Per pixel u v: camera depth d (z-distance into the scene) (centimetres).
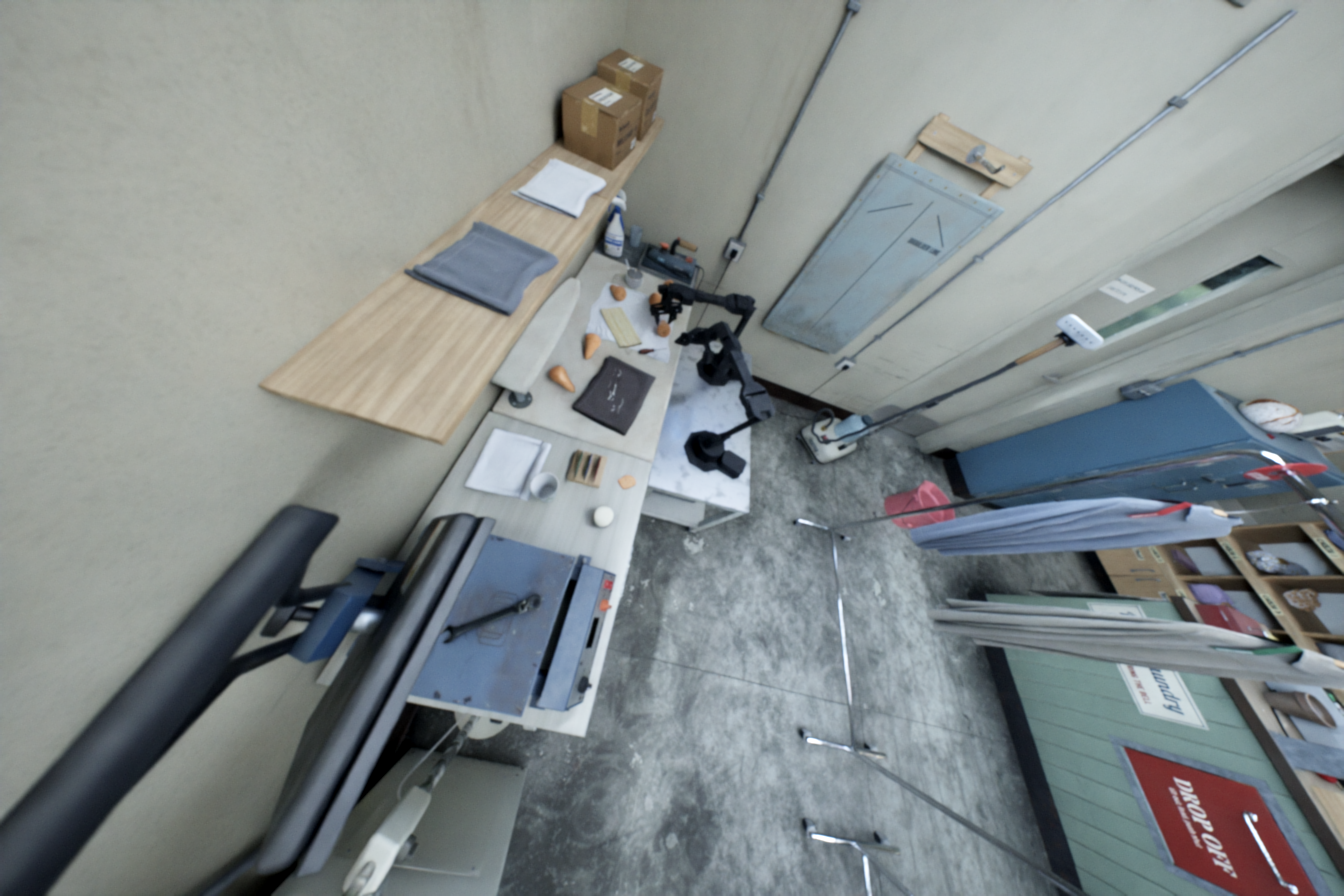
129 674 34.3
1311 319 134.6
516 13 58.2
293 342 39.5
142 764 15.6
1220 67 89.1
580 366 117.0
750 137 126.2
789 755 146.6
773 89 113.6
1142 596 237.0
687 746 138.2
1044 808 160.4
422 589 34.0
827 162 127.4
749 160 132.6
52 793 13.7
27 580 25.9
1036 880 149.1
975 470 254.5
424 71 44.8
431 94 46.9
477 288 52.2
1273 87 90.9
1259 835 113.6
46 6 19.8
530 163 77.8
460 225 59.9
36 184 21.2
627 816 122.9
